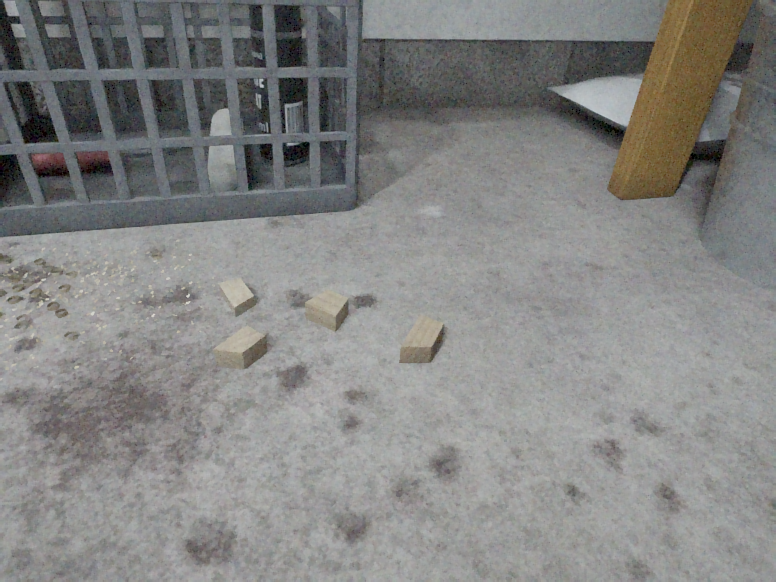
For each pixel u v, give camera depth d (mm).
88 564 285
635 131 678
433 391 405
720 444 376
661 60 624
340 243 583
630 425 387
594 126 995
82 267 519
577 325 483
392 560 295
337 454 352
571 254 590
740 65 1169
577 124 1000
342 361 427
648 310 508
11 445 345
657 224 664
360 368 422
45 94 492
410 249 580
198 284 505
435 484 337
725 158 574
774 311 518
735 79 914
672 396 414
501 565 296
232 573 285
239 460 345
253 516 313
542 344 458
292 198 619
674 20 599
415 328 438
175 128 844
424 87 1011
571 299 517
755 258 545
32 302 469
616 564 300
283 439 360
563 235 626
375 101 1002
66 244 553
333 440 362
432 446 362
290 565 290
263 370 414
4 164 674
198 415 374
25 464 334
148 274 515
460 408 392
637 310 507
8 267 512
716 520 326
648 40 1070
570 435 376
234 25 781
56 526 301
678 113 657
